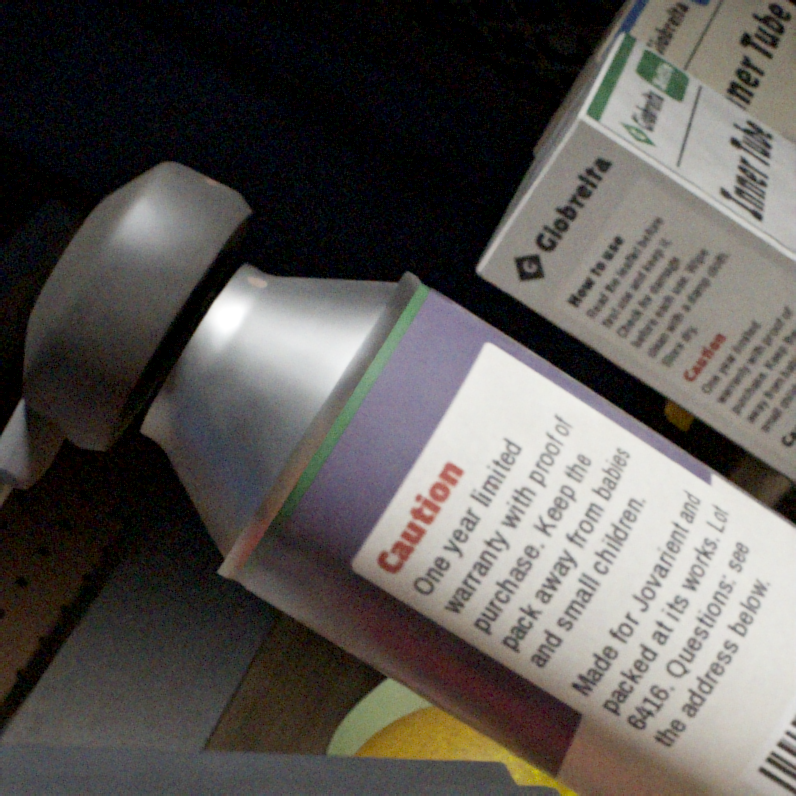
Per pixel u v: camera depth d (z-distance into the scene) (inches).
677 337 16.21
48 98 47.07
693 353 16.25
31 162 43.45
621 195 15.64
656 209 15.64
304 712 36.50
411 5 26.07
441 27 26.80
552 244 16.01
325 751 36.12
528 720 11.77
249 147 49.99
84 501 37.26
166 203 11.32
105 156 46.60
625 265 15.96
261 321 11.50
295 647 37.49
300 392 11.23
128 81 49.31
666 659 11.37
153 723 35.78
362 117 53.87
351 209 50.39
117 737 35.14
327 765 2.61
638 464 11.59
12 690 34.62
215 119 50.09
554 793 2.96
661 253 15.83
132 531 38.72
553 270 16.13
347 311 11.48
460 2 47.14
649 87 17.01
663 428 31.20
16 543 35.68
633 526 11.38
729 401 16.41
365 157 52.49
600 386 50.71
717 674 11.41
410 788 2.63
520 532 11.24
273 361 11.35
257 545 11.53
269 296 11.64
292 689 36.73
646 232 15.76
